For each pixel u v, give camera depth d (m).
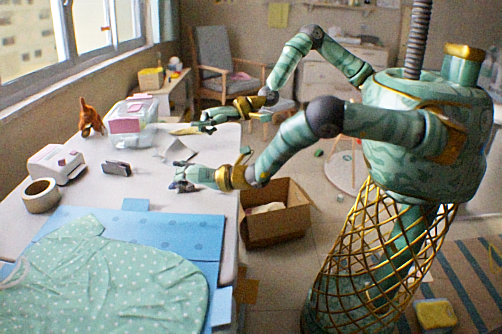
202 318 0.393
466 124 0.495
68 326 0.352
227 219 0.624
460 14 3.259
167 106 1.993
